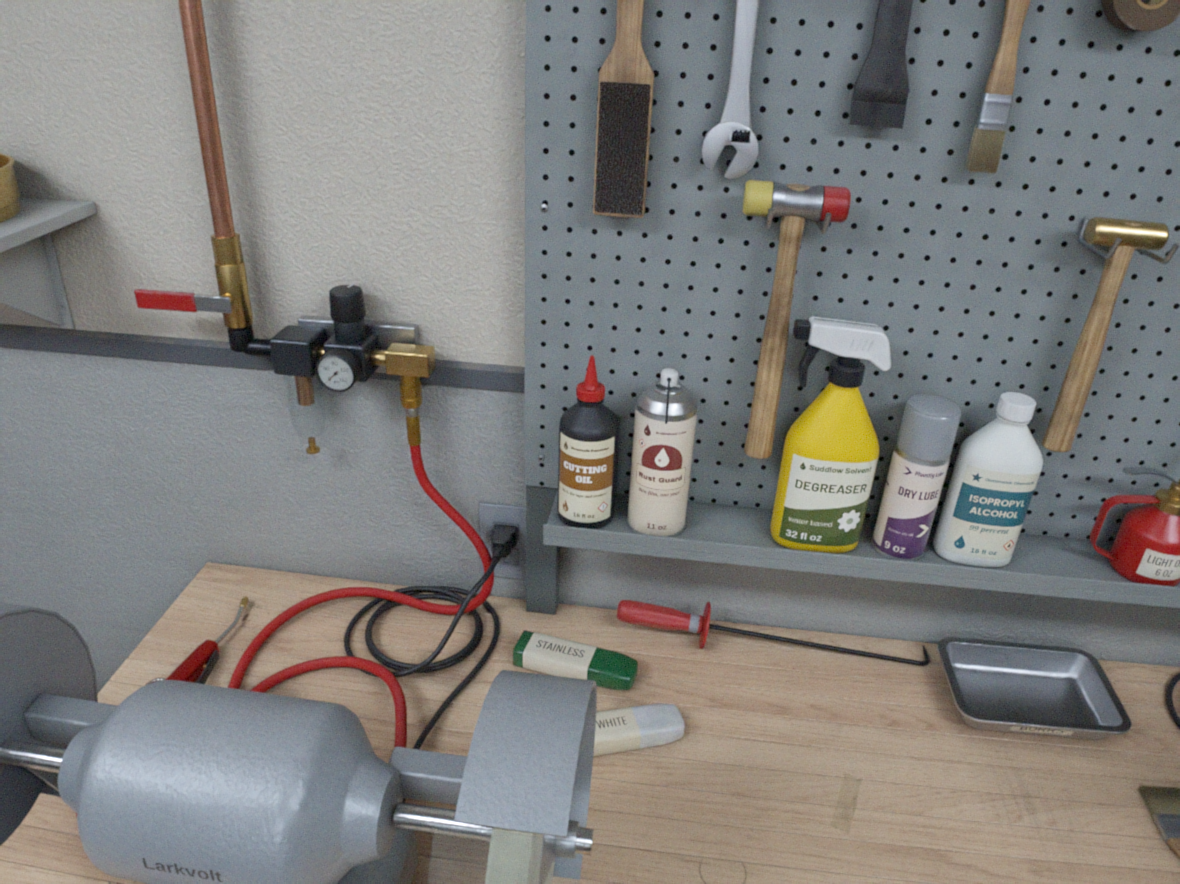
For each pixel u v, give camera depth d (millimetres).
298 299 976
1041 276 826
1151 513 875
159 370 1045
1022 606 1058
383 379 1007
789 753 933
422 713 963
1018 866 815
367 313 974
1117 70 730
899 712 991
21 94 896
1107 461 911
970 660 1053
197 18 799
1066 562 923
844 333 815
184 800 554
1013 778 910
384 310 969
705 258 860
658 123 802
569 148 824
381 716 956
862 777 907
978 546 896
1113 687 1035
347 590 1108
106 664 1324
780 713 984
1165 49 716
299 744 575
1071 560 926
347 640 1051
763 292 869
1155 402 872
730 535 945
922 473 860
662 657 1058
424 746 922
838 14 738
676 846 826
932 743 951
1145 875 807
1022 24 706
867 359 827
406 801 859
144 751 568
